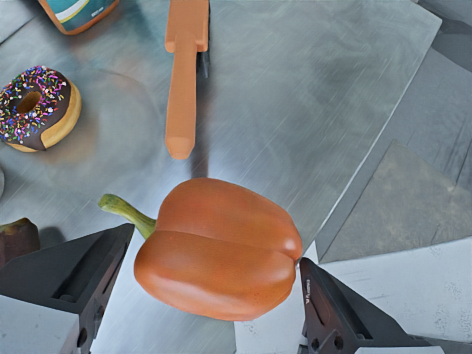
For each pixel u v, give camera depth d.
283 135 0.297
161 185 0.272
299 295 0.210
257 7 0.366
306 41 0.347
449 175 1.229
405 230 1.125
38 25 0.346
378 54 0.346
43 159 0.276
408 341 0.092
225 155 0.286
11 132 0.239
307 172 0.283
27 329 0.056
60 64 0.321
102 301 0.090
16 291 0.066
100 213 0.260
